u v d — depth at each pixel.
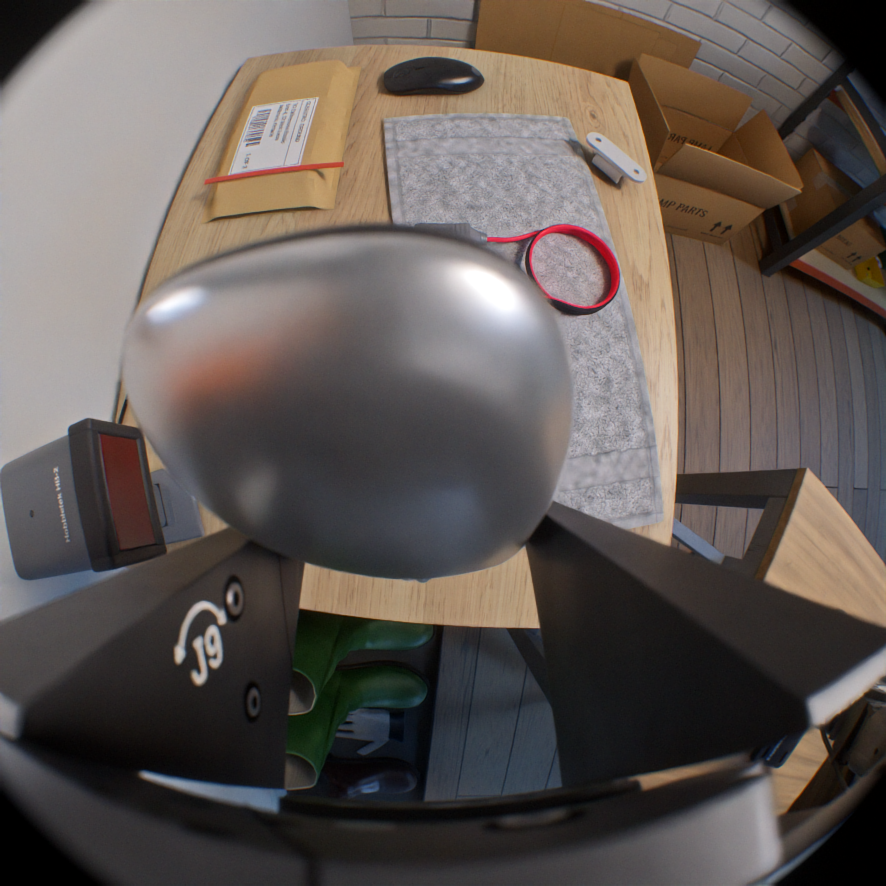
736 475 0.411
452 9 0.654
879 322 0.988
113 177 0.247
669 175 0.720
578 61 0.744
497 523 0.054
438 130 0.333
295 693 0.551
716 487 0.439
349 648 0.709
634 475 0.308
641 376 0.316
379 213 0.327
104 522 0.144
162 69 0.240
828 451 0.924
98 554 0.141
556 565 0.086
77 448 0.145
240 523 0.053
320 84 0.316
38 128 0.140
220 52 0.315
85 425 0.147
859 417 0.941
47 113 0.140
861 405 0.946
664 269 0.331
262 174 0.300
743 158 0.761
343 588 0.298
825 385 0.944
